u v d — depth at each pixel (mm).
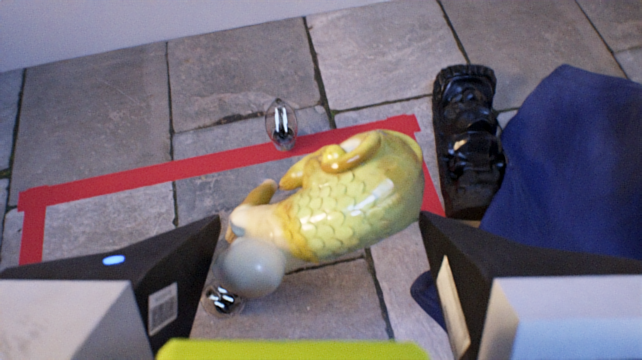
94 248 377
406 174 113
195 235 113
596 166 394
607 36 475
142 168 413
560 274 75
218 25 484
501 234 321
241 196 397
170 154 419
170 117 439
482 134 373
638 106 369
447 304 100
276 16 490
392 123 428
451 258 97
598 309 62
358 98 444
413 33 483
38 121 442
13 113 448
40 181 410
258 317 347
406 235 376
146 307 82
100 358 66
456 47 472
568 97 434
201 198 397
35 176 412
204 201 395
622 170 371
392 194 109
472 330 83
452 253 96
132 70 469
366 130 426
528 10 496
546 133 414
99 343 66
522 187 377
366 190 109
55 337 63
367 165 113
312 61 468
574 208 379
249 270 111
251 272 111
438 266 109
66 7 413
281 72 462
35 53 460
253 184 402
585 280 69
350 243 111
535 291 67
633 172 356
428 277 352
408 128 425
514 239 327
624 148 375
